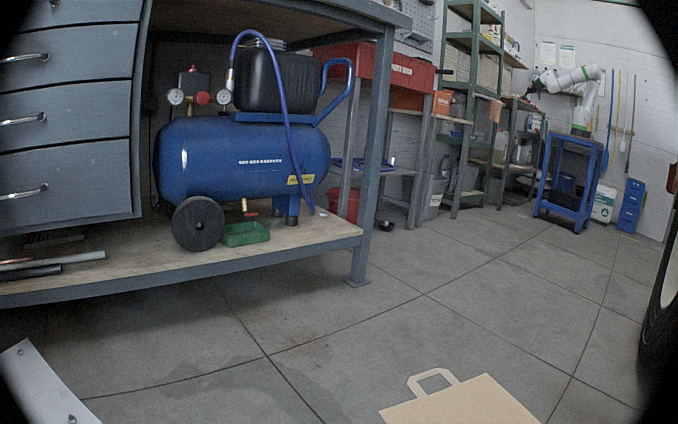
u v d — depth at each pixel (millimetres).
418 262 1350
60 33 382
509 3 2432
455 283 1190
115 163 552
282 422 553
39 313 646
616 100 2305
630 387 548
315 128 948
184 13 786
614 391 555
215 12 810
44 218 472
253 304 948
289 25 992
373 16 780
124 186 577
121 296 851
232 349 744
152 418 485
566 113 2846
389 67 923
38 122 414
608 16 2074
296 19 911
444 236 1686
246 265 840
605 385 588
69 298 553
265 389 635
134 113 562
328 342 821
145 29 511
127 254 702
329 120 1644
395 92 1781
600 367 665
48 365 484
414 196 1672
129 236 800
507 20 2470
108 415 449
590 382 616
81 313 719
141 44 519
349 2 720
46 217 475
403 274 1235
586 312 972
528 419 537
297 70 840
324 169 966
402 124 1975
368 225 1069
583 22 2362
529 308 1020
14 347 473
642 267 1419
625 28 1951
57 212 490
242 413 558
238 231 923
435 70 1606
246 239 840
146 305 841
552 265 1406
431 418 577
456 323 935
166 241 807
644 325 728
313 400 622
